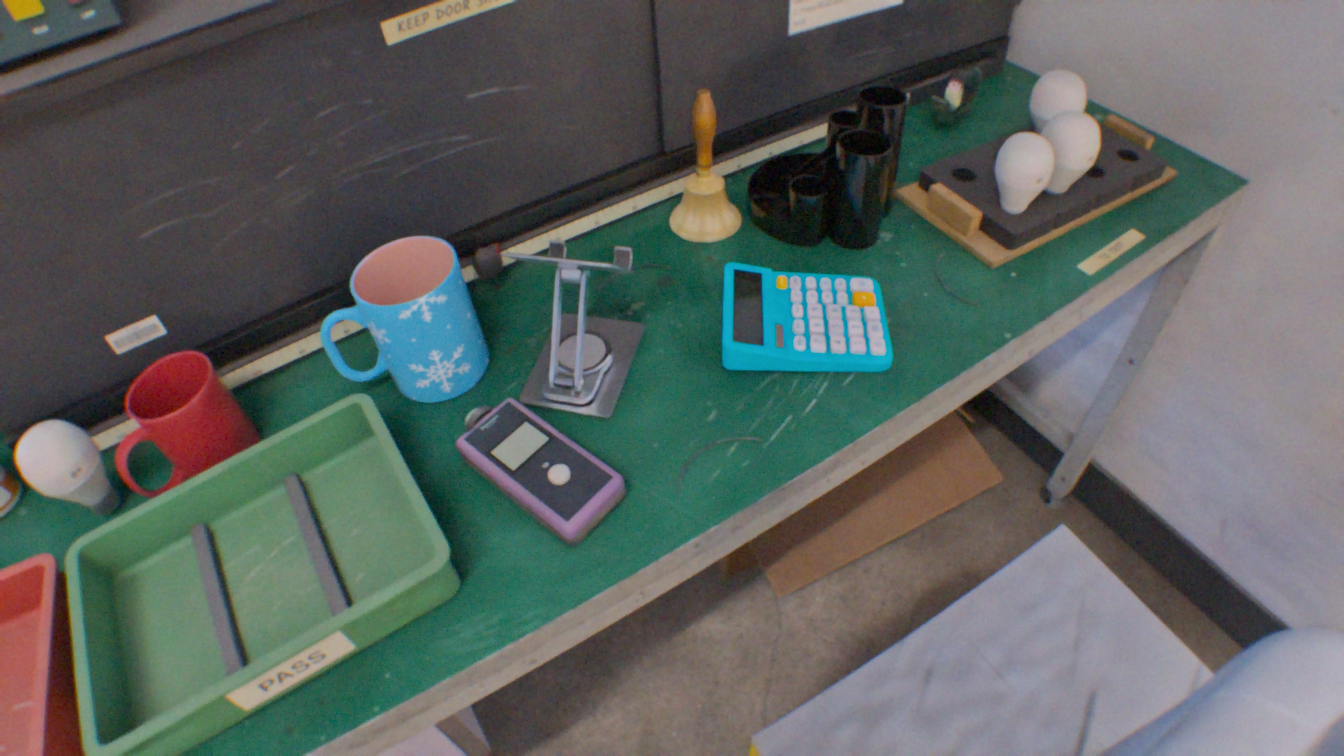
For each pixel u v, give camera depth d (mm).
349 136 616
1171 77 899
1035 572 658
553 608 519
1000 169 723
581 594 526
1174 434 1136
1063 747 547
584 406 644
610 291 753
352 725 463
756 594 1316
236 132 558
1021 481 1437
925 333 685
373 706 473
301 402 674
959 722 571
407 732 504
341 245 677
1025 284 725
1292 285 868
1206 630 1181
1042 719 564
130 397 559
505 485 567
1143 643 598
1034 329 686
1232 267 935
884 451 657
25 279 525
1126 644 600
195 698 423
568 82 704
